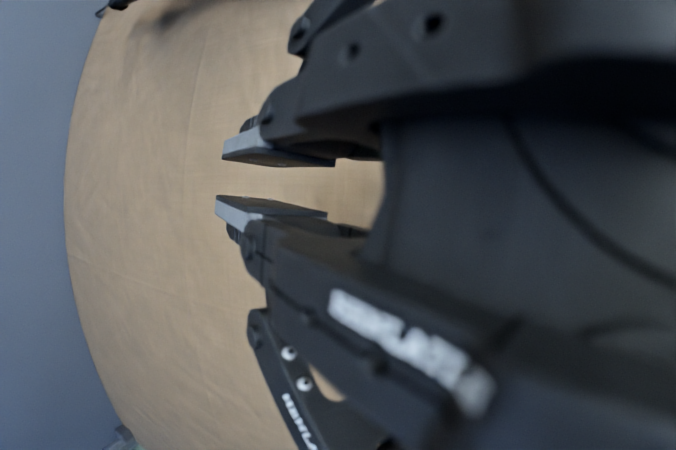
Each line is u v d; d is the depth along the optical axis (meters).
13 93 0.202
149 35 0.281
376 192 0.226
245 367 0.279
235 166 0.255
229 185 0.259
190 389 0.315
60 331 0.345
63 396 0.301
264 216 0.058
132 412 0.398
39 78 0.247
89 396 0.372
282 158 0.062
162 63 0.275
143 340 0.330
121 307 0.336
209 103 0.258
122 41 0.301
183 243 0.282
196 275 0.281
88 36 0.318
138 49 0.288
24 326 0.258
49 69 0.262
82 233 0.354
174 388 0.326
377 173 0.224
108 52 0.313
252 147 0.056
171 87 0.272
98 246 0.339
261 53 0.239
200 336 0.292
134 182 0.298
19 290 0.262
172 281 0.293
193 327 0.293
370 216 0.229
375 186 0.226
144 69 0.285
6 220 0.240
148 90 0.283
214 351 0.289
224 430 0.311
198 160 0.267
